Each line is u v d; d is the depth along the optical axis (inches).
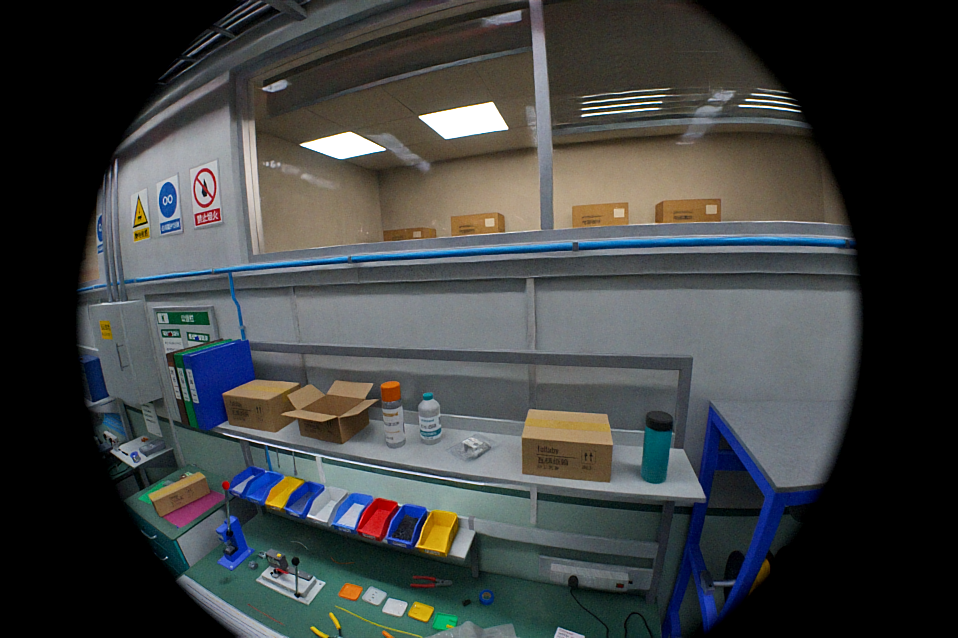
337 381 54.76
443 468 39.40
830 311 33.42
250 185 57.69
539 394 46.21
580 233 42.26
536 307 44.10
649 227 39.72
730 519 41.22
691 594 44.74
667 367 38.42
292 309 55.91
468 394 49.47
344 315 53.45
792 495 22.07
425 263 47.62
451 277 46.18
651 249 38.74
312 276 53.18
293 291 55.29
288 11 43.29
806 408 33.27
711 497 41.57
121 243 71.18
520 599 48.30
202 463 75.36
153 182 63.20
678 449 39.46
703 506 39.66
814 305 34.01
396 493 57.31
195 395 48.75
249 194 57.63
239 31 47.74
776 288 35.18
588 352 41.81
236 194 56.65
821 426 29.02
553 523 49.34
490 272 44.42
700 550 39.64
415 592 50.37
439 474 40.25
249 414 49.70
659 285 39.20
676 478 34.21
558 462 35.85
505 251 42.31
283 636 40.94
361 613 46.45
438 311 48.41
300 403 48.89
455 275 45.95
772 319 35.88
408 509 53.33
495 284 45.16
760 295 35.88
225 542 54.03
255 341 58.35
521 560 52.39
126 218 68.85
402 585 51.71
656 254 38.12
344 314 53.41
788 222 34.68
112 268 70.62
